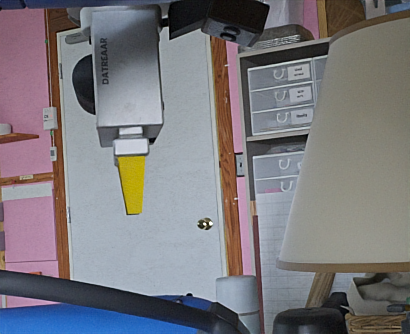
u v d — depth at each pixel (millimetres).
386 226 449
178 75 3774
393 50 487
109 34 470
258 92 3275
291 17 3260
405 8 1447
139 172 488
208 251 3663
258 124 3209
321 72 3086
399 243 441
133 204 490
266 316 1528
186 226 3725
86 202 4015
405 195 449
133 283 3859
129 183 488
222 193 3674
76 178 4051
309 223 499
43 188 4155
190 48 3747
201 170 3696
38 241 4161
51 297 213
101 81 466
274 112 3178
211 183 3668
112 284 3920
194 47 3737
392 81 480
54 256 4106
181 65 3768
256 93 3284
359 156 477
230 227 3612
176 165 3763
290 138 3278
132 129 468
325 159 503
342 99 506
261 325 1537
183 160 3745
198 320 253
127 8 501
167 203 3780
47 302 4118
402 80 476
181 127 3757
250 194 3248
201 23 536
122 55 469
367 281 1141
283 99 3143
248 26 519
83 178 4029
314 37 3445
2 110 4315
